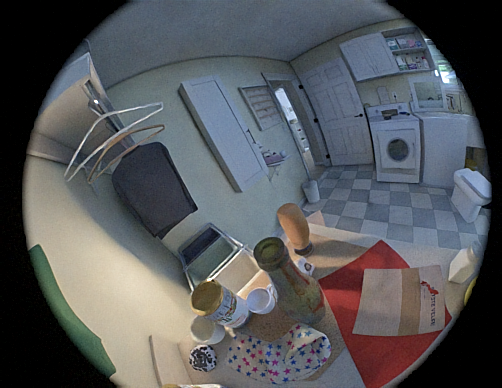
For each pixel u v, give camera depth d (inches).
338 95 63.23
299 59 62.79
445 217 17.85
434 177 27.90
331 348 4.62
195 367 4.84
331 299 8.16
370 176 67.26
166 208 25.96
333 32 30.28
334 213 61.49
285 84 85.95
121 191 19.24
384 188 53.18
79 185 9.07
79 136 7.67
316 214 51.11
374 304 5.58
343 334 5.12
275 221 67.75
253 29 27.07
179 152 38.67
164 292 17.07
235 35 28.44
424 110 23.71
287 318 8.47
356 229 46.81
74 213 6.52
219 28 21.64
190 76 35.23
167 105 33.13
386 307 4.75
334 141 88.41
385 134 41.03
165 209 25.88
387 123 38.06
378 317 4.57
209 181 46.18
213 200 47.63
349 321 5.75
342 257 10.94
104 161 20.73
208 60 37.49
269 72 58.46
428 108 20.84
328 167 105.35
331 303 7.86
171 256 35.79
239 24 22.28
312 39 39.50
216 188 48.01
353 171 81.70
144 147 21.33
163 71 28.28
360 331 4.55
